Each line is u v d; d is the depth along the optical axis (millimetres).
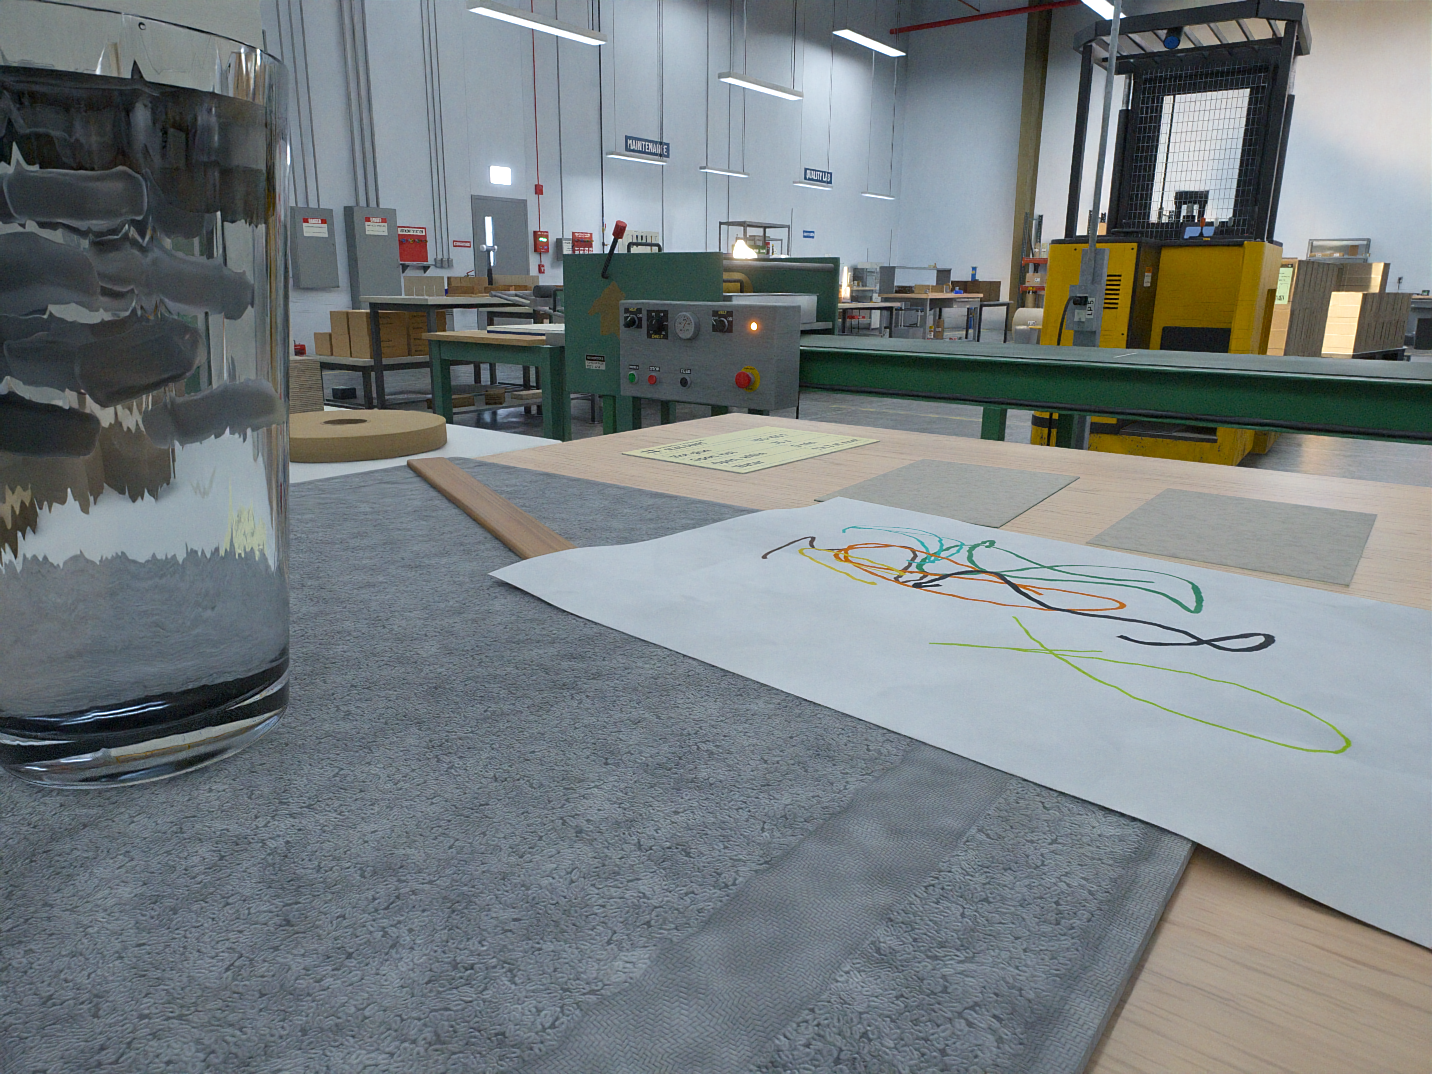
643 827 190
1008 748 223
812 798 201
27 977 148
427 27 12031
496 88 12999
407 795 201
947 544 394
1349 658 282
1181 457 5099
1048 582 346
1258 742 227
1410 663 283
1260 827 193
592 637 291
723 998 145
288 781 207
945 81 21272
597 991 146
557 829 189
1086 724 235
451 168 12640
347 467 781
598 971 151
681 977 149
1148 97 5779
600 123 14552
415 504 462
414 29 11894
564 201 14283
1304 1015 148
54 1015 141
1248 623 305
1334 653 284
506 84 13118
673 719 237
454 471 518
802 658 275
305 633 293
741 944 157
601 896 169
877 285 22255
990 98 20755
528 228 13825
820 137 19396
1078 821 194
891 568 361
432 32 12098
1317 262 7282
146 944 156
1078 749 222
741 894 170
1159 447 5151
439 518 435
